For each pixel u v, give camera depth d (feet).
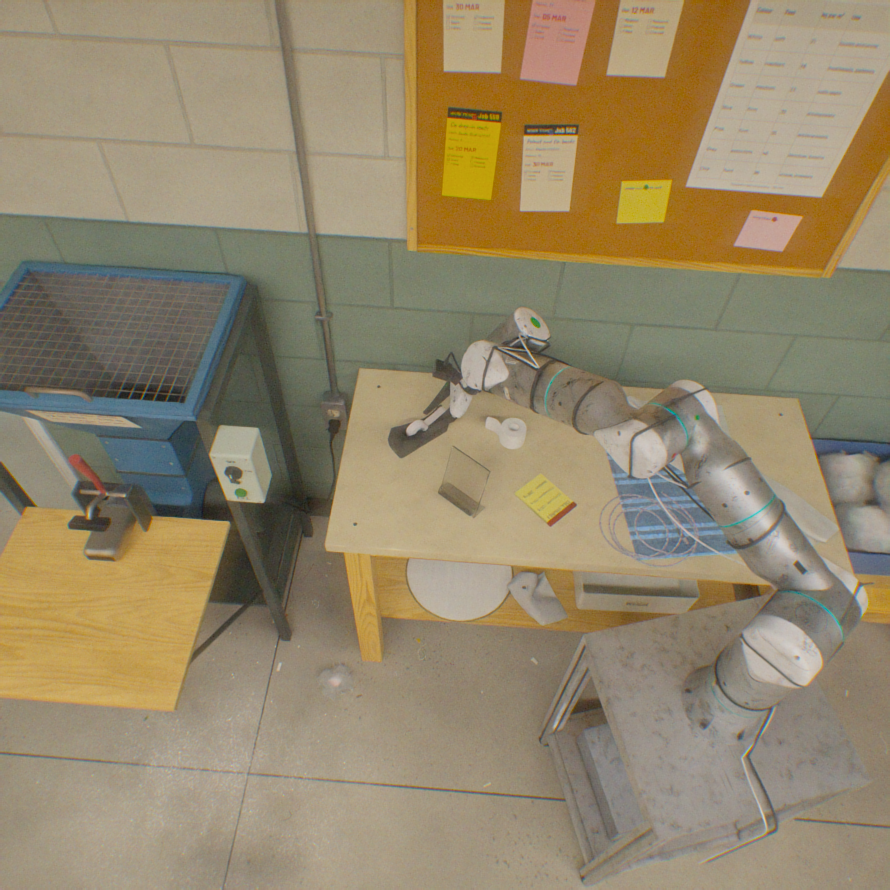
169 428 5.109
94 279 5.444
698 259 5.213
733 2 3.878
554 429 5.986
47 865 6.198
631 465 3.818
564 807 6.586
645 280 5.449
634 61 4.151
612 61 4.160
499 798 6.619
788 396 6.345
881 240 5.027
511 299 5.691
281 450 7.544
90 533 5.481
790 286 5.397
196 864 6.231
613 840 5.990
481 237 5.196
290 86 4.385
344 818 6.483
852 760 4.542
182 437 5.854
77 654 4.892
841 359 5.949
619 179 4.754
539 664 7.419
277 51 4.296
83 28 4.271
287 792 6.605
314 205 5.131
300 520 7.612
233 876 6.182
